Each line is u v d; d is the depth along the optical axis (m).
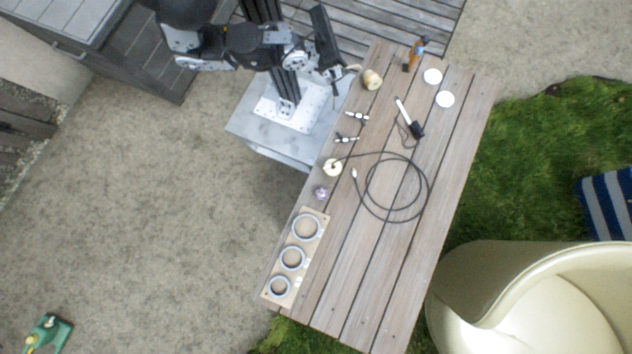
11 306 1.344
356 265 0.683
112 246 1.399
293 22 1.654
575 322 0.917
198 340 1.305
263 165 1.479
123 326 1.321
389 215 0.707
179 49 0.484
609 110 1.515
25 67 1.288
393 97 0.775
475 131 0.752
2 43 1.179
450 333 0.937
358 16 1.658
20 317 1.334
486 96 0.773
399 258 0.685
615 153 1.479
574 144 1.486
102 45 0.999
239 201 1.440
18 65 1.261
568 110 1.529
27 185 1.470
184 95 1.561
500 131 1.512
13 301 1.349
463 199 1.436
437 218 0.705
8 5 0.970
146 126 1.533
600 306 0.927
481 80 0.784
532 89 1.555
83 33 0.943
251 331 1.310
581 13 1.655
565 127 1.466
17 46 1.229
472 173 1.442
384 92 0.779
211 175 1.471
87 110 1.557
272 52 0.534
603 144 1.490
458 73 0.789
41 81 1.371
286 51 0.476
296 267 0.677
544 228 1.401
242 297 1.342
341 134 0.754
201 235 1.406
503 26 1.642
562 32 1.629
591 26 1.636
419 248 0.690
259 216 1.423
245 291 1.348
